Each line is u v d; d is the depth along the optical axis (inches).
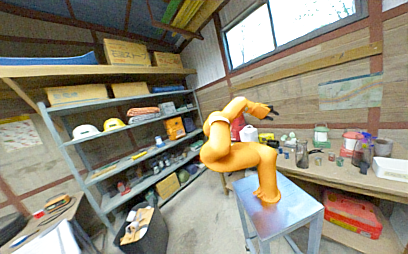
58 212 34.35
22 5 34.00
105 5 44.59
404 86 21.76
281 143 41.57
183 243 39.59
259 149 19.81
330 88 31.96
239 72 52.21
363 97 27.39
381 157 21.26
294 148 35.78
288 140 42.36
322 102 34.39
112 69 41.12
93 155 51.38
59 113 38.21
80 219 45.72
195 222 47.05
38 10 37.51
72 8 41.20
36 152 37.94
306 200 18.65
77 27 47.21
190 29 51.75
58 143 33.13
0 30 31.69
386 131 25.88
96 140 52.53
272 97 45.48
